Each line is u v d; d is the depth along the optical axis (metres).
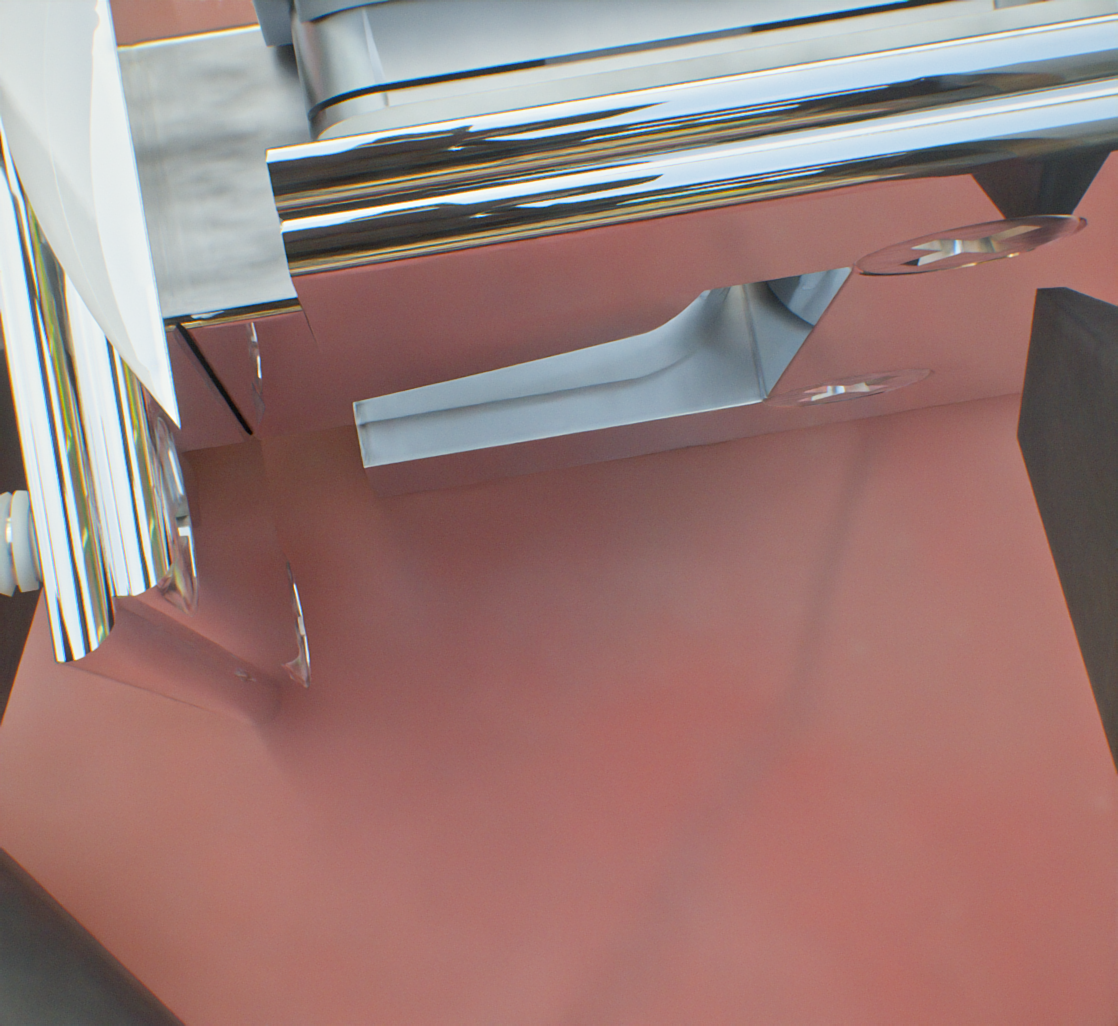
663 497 0.201
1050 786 0.199
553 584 0.200
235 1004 0.196
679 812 0.198
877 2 0.126
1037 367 0.144
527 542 0.200
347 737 0.198
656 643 0.199
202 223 0.135
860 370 0.171
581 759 0.198
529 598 0.200
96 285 0.126
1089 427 0.135
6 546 0.115
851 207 0.119
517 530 0.200
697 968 0.197
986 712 0.199
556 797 0.198
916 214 0.123
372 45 0.125
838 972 0.197
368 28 0.125
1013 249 0.136
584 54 0.126
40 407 0.110
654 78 0.114
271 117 0.136
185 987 0.196
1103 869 0.198
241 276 0.135
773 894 0.197
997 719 0.199
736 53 0.114
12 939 0.171
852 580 0.200
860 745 0.199
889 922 0.197
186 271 0.135
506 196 0.113
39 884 0.181
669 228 0.117
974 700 0.199
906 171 0.115
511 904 0.197
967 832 0.198
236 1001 0.196
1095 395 0.133
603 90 0.114
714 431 0.190
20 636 0.138
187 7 0.204
